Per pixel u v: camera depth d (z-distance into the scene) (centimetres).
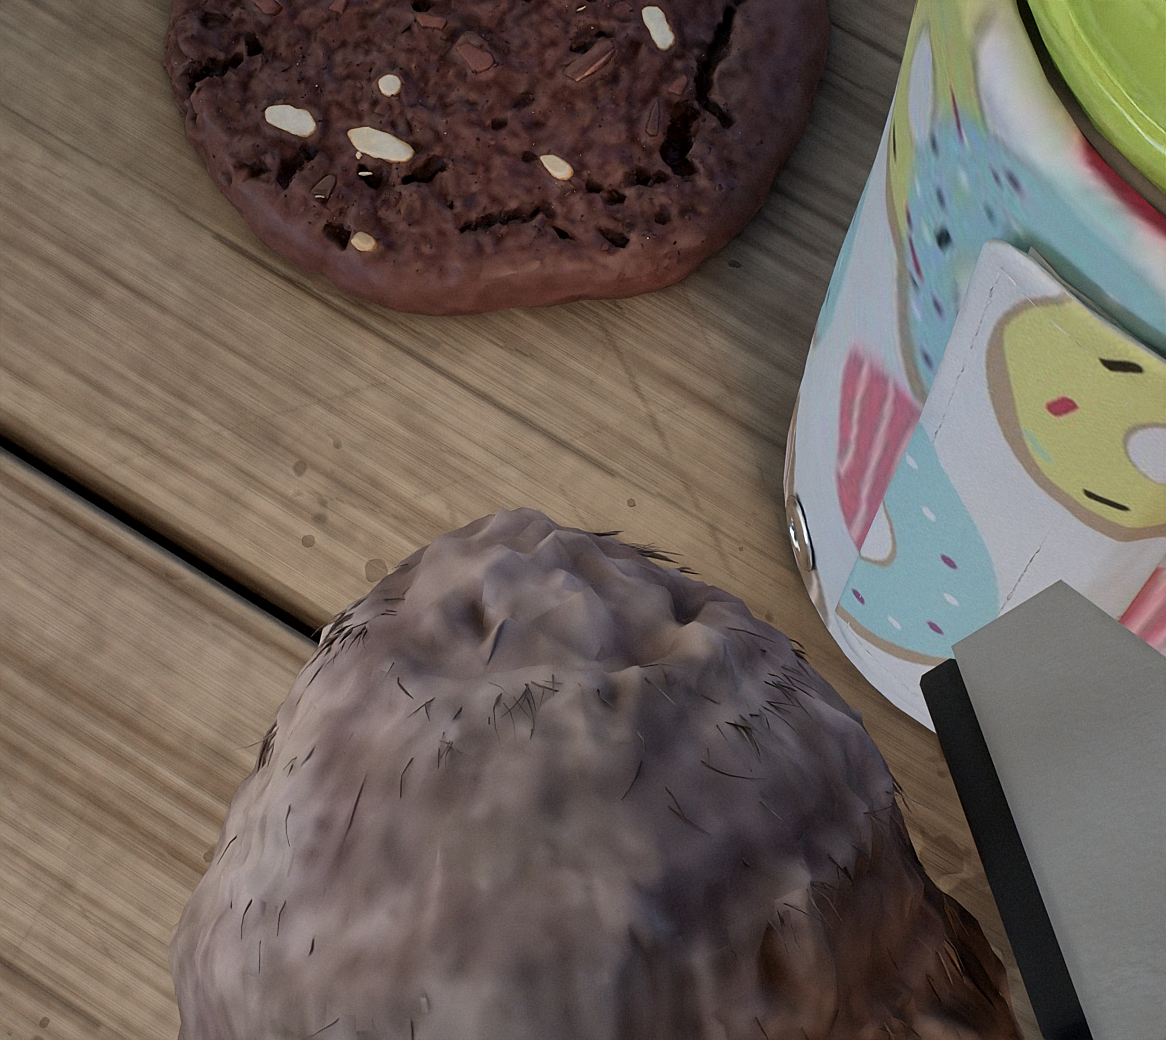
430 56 36.1
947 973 10.1
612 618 9.9
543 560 10.1
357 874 9.4
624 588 10.0
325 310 36.1
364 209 35.4
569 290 35.6
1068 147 20.9
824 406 30.6
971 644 11.4
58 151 36.7
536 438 35.5
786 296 36.3
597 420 35.6
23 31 37.3
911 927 10.0
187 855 33.6
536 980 9.1
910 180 24.5
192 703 34.2
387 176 35.7
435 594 10.1
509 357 35.9
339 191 35.5
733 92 36.1
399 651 9.9
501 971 9.1
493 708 9.6
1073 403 22.9
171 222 36.4
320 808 9.7
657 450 35.5
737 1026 9.3
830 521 31.7
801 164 36.9
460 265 35.3
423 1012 9.1
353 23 36.2
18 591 34.7
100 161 36.7
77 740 34.1
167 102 37.0
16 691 34.2
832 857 9.5
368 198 35.5
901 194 25.1
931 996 10.0
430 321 36.0
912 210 24.7
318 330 36.0
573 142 35.8
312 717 10.0
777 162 36.3
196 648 34.5
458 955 9.2
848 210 36.7
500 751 9.5
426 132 35.7
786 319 36.2
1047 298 21.6
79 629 34.5
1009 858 9.6
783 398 35.8
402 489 35.3
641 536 35.1
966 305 23.3
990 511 26.2
